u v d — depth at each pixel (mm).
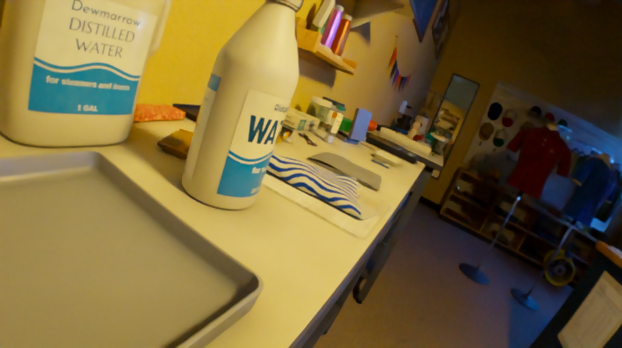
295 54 252
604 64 3089
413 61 2354
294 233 279
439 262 2626
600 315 953
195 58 550
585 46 3169
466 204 4143
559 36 3306
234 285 173
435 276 2334
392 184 615
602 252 1129
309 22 830
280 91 246
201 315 147
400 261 2380
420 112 4280
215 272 178
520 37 3542
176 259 179
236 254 216
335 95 1251
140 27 258
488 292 2366
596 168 1989
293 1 235
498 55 3712
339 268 250
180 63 524
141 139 343
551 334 1232
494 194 3839
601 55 3089
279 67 237
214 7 525
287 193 356
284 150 546
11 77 194
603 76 3119
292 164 393
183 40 504
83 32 213
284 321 171
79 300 119
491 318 1966
